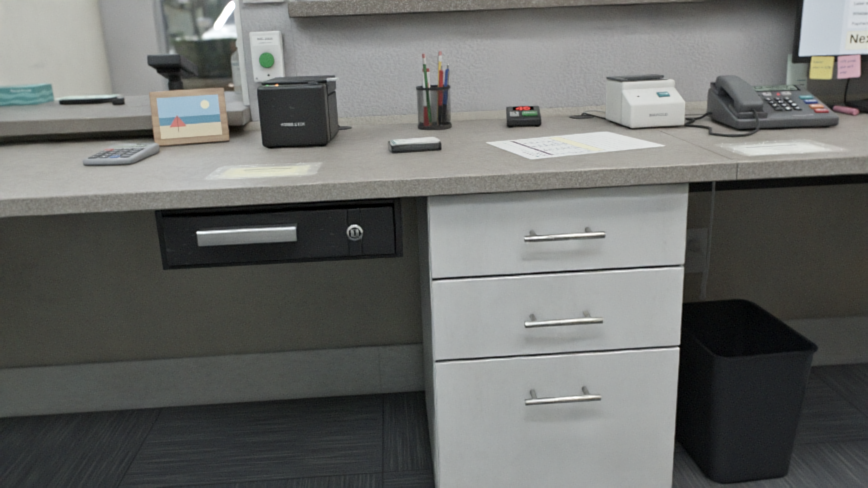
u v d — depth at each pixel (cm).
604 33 188.0
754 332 179.6
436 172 127.7
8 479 176.2
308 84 155.8
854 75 177.7
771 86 172.9
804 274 209.3
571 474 144.0
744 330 183.4
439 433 139.8
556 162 132.1
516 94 190.9
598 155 137.1
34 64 468.9
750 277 208.6
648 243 132.0
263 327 204.1
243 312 202.5
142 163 147.7
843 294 211.8
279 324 204.1
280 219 126.6
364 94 188.6
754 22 189.5
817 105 160.6
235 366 205.2
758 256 207.0
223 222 126.2
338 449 183.1
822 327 212.6
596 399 134.9
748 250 206.4
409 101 189.7
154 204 122.6
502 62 188.4
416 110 190.5
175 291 199.8
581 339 136.3
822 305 212.3
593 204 129.4
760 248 206.4
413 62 187.1
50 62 491.4
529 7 180.4
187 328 202.8
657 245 132.2
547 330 135.4
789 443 162.0
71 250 195.0
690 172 126.6
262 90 155.1
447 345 135.0
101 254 195.8
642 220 130.7
